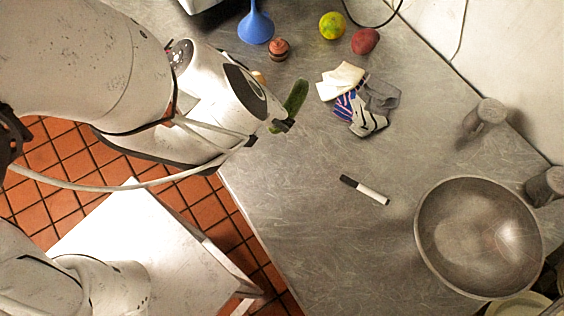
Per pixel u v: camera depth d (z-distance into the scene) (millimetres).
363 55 1039
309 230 852
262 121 543
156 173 1845
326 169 909
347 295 797
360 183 894
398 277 809
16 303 382
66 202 1795
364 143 934
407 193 882
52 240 1725
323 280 809
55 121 1969
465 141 931
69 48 253
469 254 824
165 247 814
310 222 859
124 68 294
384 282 806
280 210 871
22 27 228
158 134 467
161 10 1115
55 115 293
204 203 1780
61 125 1959
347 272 815
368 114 942
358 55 1039
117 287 661
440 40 1026
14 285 424
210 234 1722
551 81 809
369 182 894
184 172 517
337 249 834
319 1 1118
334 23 1006
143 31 326
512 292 712
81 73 266
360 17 1091
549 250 826
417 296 794
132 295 713
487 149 922
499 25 845
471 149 923
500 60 892
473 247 830
